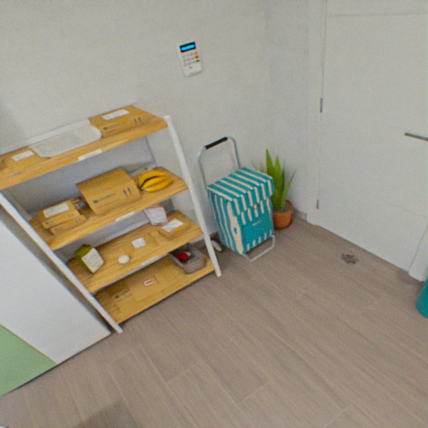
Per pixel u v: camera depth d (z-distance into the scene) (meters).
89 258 1.700
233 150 2.134
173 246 1.834
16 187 1.541
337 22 1.452
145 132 1.362
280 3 1.618
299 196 2.432
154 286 2.079
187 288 2.181
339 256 2.196
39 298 1.512
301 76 1.777
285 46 1.745
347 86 1.597
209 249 2.004
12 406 1.735
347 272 2.082
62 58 1.360
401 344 1.676
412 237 1.826
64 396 1.734
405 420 1.419
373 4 1.298
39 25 1.262
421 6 1.180
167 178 1.691
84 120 1.514
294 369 1.661
